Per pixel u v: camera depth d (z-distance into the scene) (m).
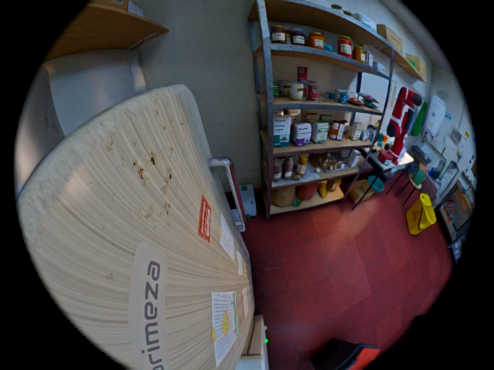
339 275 0.788
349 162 1.094
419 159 1.143
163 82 0.736
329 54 0.403
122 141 0.061
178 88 0.151
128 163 0.066
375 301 0.378
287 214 1.432
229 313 0.170
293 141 0.866
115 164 0.054
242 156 1.298
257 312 0.686
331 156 1.217
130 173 0.068
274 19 0.457
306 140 0.825
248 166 1.391
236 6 0.395
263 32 0.356
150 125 0.092
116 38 0.193
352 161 1.046
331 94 0.712
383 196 1.280
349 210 1.297
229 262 0.297
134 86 0.584
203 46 0.607
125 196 0.060
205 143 0.267
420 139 1.030
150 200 0.085
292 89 0.613
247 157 1.311
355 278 0.696
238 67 0.750
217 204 0.299
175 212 0.120
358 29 0.262
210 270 0.167
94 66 0.200
